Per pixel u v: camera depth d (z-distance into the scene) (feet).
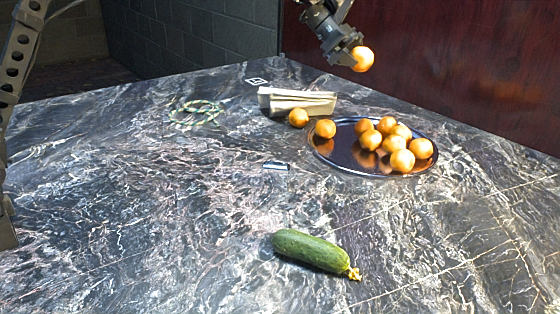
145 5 10.322
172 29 9.460
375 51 4.583
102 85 11.679
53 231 2.353
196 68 9.065
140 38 11.352
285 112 3.877
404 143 3.233
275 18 6.280
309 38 5.381
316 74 5.236
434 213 2.649
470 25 3.644
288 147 3.401
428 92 4.203
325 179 2.973
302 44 5.528
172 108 4.057
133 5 11.004
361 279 2.112
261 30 6.665
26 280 2.018
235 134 3.583
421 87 4.251
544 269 2.222
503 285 2.108
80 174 2.910
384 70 4.565
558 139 3.354
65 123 3.658
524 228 2.541
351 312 1.923
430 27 3.960
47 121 3.682
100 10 13.520
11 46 1.864
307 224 2.501
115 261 2.160
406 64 4.310
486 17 3.512
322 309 1.932
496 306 1.983
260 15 6.568
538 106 3.399
